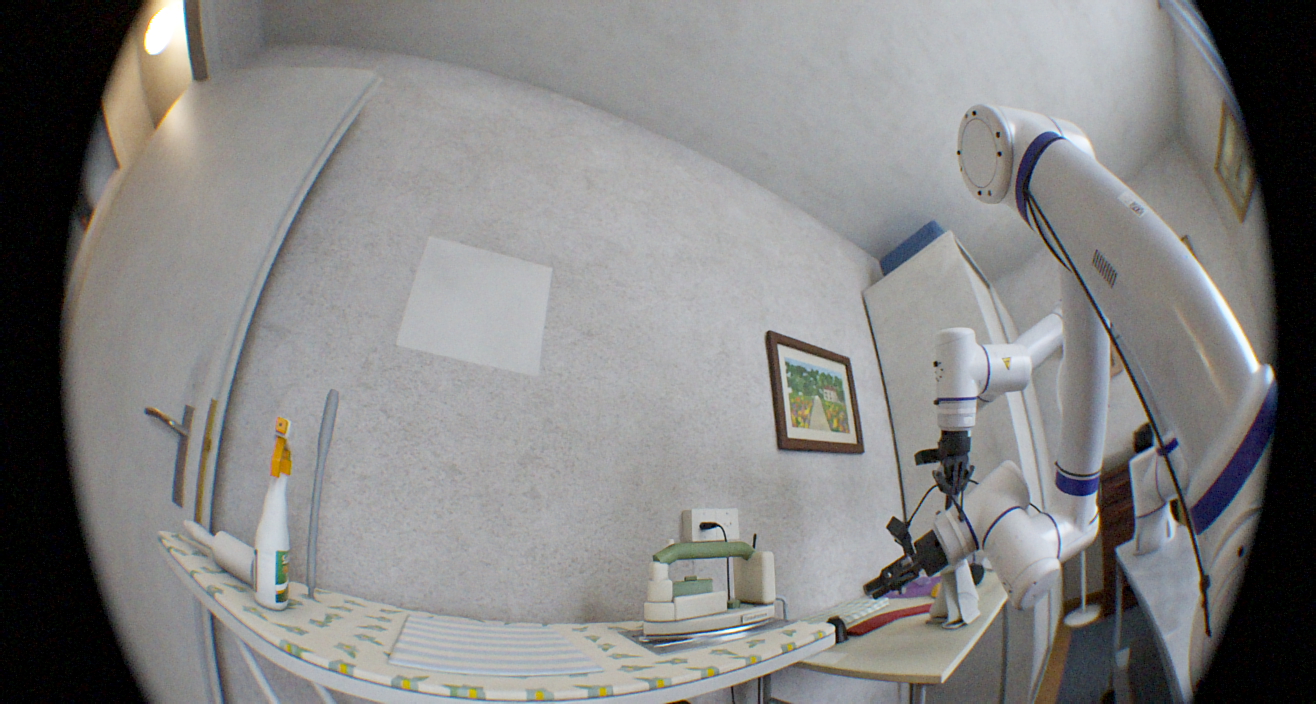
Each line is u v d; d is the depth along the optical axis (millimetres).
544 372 893
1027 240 1857
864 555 1203
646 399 1007
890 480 1442
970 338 633
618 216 1201
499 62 1137
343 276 693
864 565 1186
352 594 488
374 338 699
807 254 1719
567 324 971
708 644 481
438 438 711
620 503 866
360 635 282
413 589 566
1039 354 684
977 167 382
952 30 911
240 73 447
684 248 1296
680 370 1097
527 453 802
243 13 383
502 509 729
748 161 1622
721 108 1390
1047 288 1852
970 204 1693
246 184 446
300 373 571
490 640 425
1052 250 289
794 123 1432
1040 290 1911
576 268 1048
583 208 1141
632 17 1055
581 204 1143
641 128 1455
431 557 613
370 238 759
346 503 552
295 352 575
